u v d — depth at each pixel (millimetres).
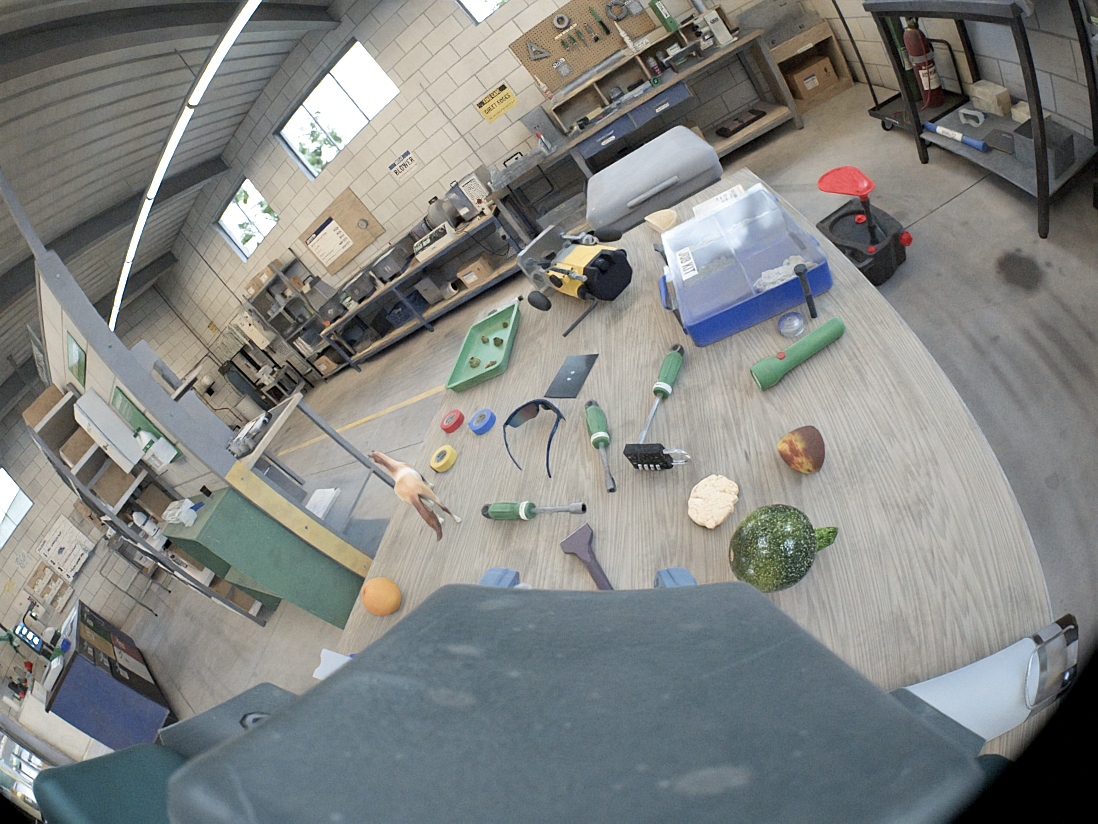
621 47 3115
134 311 5818
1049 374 426
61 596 2698
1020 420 468
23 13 776
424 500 801
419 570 635
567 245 1181
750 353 559
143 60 1965
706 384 578
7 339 2484
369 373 4757
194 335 6700
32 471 3263
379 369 4620
